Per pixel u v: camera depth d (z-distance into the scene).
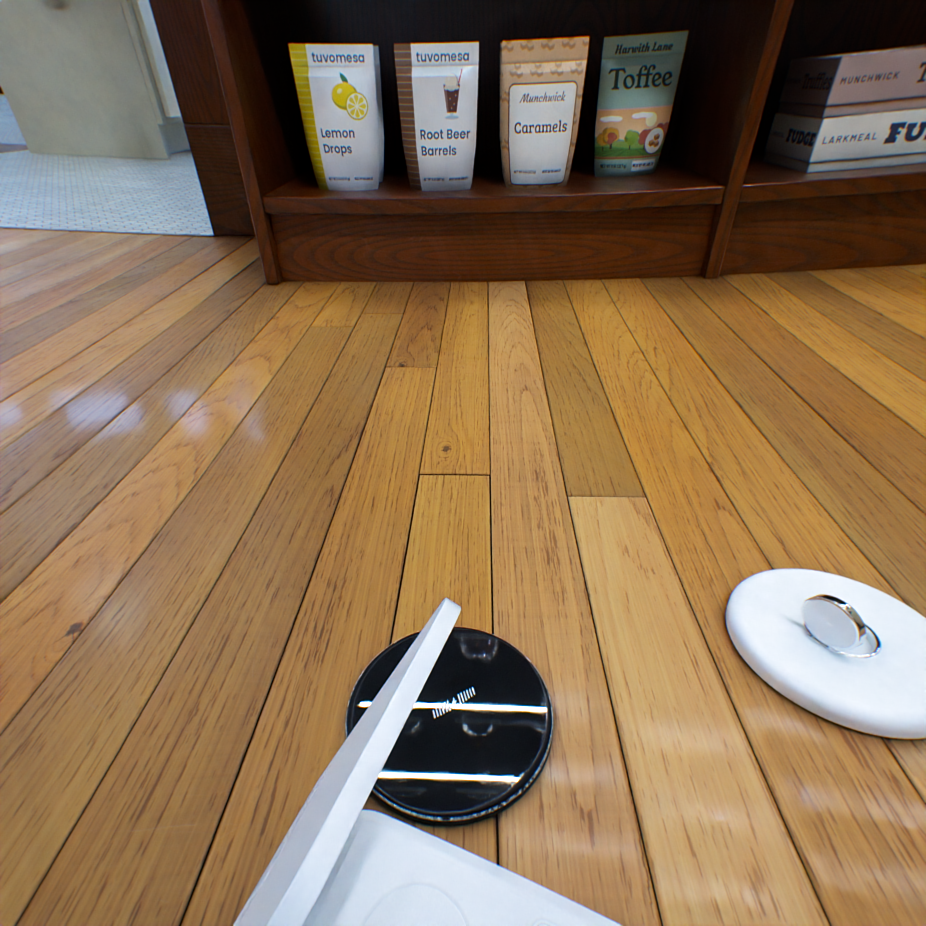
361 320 0.782
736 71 0.818
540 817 0.253
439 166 0.870
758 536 0.400
